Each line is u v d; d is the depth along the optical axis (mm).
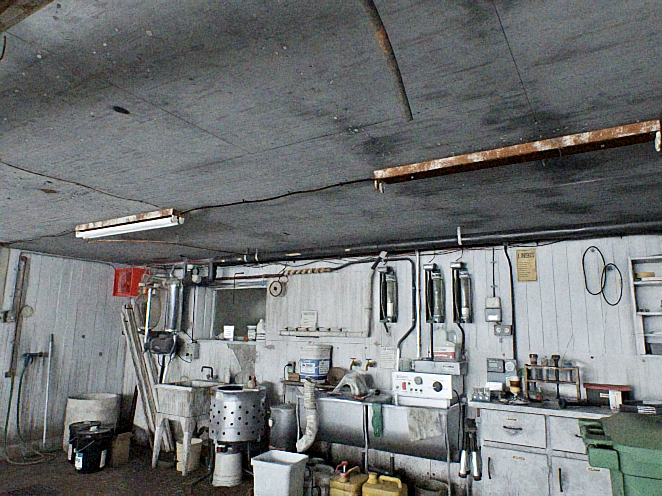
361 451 4098
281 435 3893
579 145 1872
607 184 2507
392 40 1288
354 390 3729
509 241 3686
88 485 4048
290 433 3895
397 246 3865
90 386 5620
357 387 3729
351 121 1797
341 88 1550
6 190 2816
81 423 4893
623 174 2348
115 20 1222
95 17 1212
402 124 1814
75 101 1672
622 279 3265
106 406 5207
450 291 3904
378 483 3240
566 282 3449
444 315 3899
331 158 2191
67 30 1268
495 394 3187
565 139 1895
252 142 2017
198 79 1508
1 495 3780
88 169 2407
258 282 5171
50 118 1814
